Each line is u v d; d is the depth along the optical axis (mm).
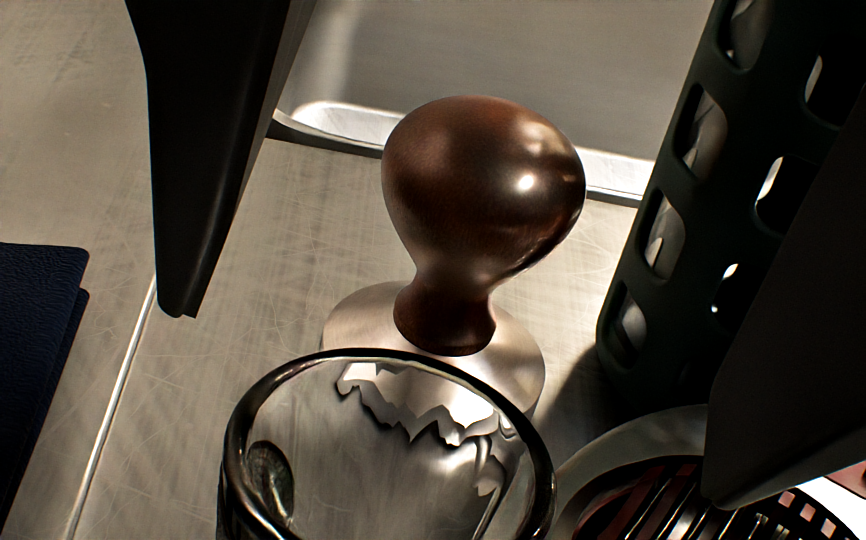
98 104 382
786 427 89
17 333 257
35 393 247
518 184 255
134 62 409
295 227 358
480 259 262
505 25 818
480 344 293
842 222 92
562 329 345
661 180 294
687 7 807
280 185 374
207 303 321
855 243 90
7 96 375
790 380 91
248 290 329
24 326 260
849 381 83
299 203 368
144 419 281
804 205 99
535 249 263
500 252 260
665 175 292
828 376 86
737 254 275
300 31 81
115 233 330
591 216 399
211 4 60
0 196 332
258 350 310
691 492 273
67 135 364
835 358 86
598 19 814
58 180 344
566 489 250
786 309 96
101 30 423
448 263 267
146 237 331
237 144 70
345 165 392
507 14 813
